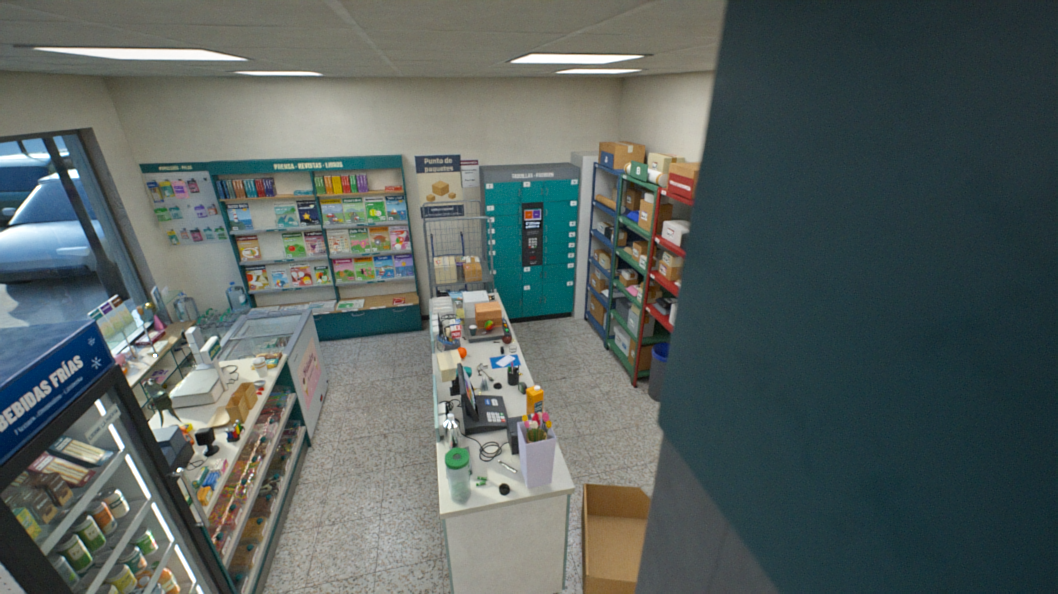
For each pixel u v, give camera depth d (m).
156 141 4.088
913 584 0.224
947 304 0.197
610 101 4.865
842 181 0.241
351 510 2.983
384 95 4.347
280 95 4.153
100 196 3.796
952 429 0.200
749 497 0.344
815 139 0.255
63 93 3.363
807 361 0.276
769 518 0.324
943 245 0.196
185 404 2.607
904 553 0.227
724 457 0.371
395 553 2.702
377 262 4.978
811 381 0.274
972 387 0.191
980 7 0.175
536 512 2.090
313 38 1.326
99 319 3.371
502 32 1.202
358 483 3.189
